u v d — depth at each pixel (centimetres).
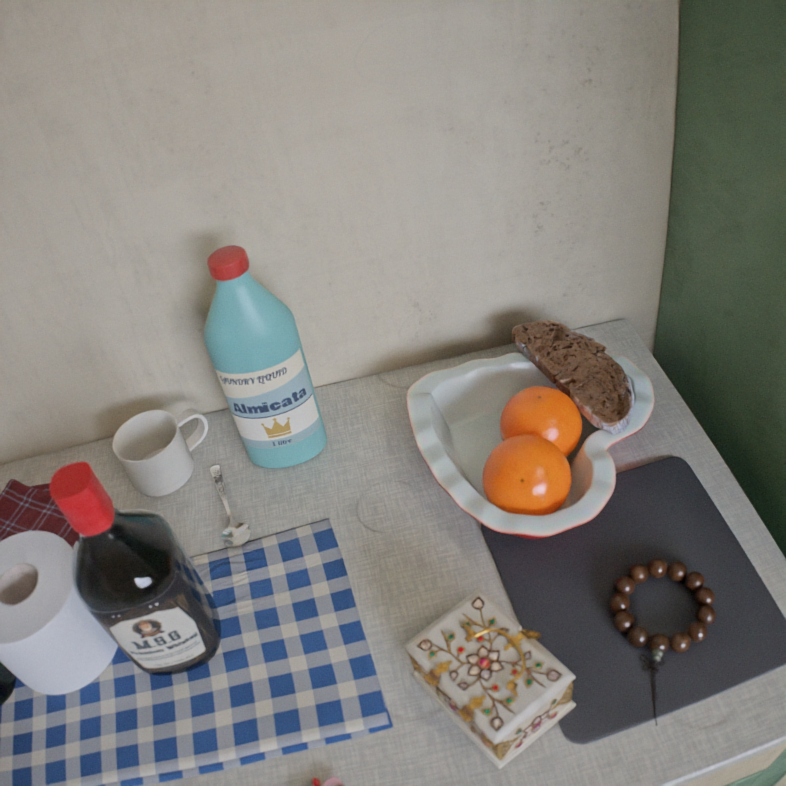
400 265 78.1
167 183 66.1
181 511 75.7
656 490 69.5
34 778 54.7
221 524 73.8
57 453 84.5
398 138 68.0
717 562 62.7
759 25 51.5
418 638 55.6
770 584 60.5
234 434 83.0
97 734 57.7
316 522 72.4
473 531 69.5
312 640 62.9
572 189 75.5
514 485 63.0
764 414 69.4
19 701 60.5
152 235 69.4
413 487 74.3
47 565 59.7
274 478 77.5
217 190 67.8
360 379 86.9
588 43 64.2
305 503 74.5
